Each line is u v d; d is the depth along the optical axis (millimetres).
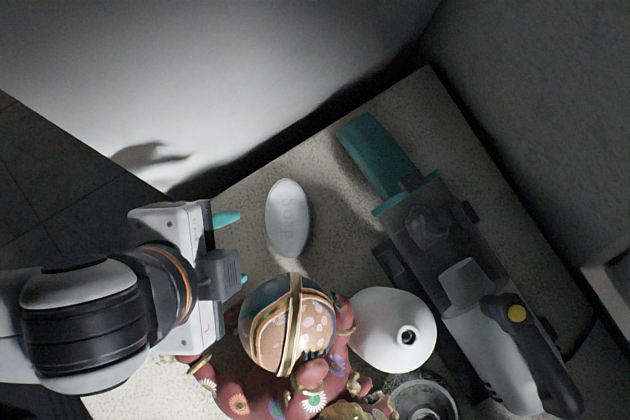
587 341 767
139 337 373
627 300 202
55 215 1626
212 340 486
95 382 356
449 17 703
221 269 460
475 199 775
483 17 638
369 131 724
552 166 688
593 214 668
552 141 657
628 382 766
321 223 761
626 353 797
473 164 779
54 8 270
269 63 513
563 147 644
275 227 731
